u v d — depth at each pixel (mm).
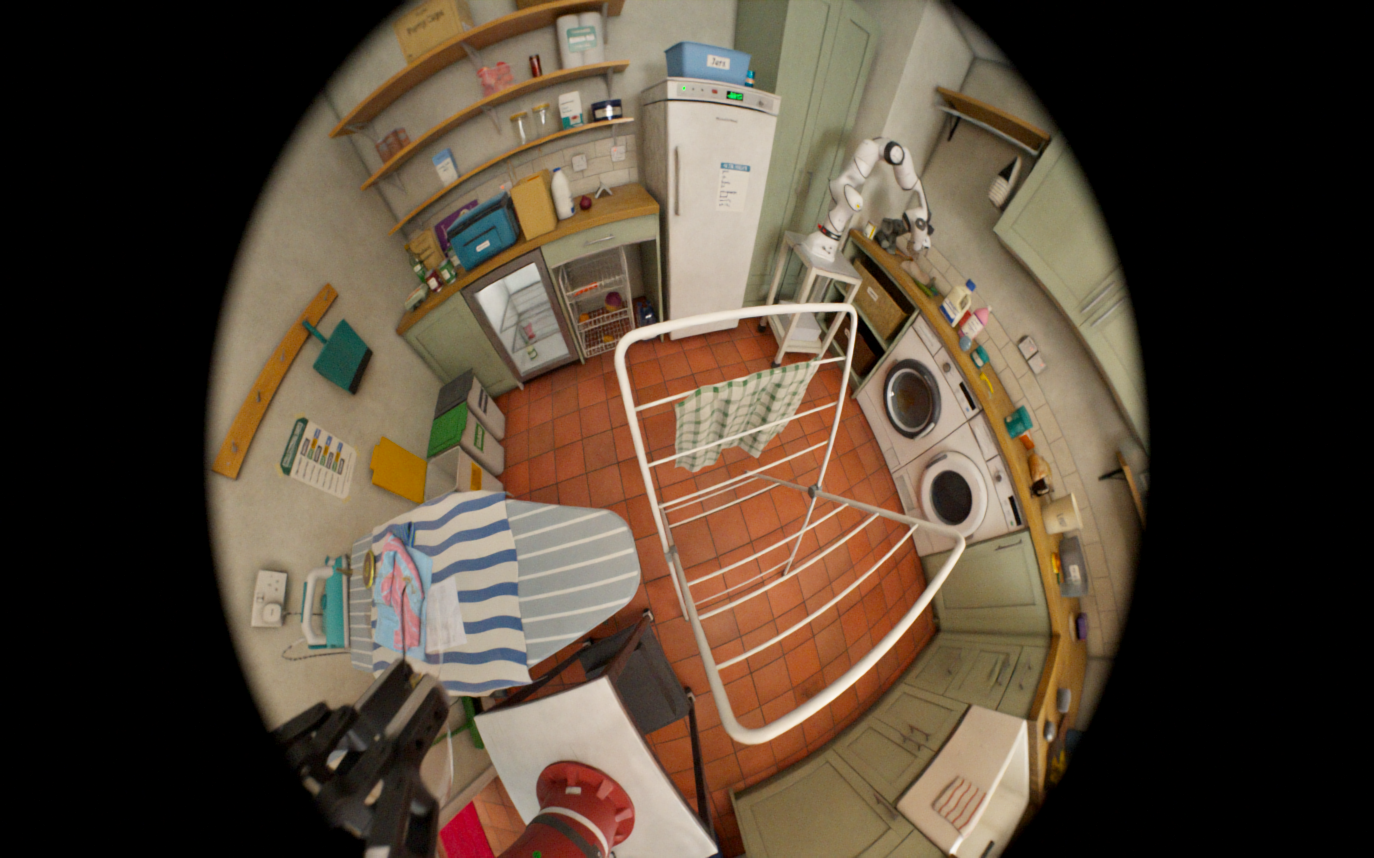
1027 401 453
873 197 823
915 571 1089
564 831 126
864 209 906
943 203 575
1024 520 376
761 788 657
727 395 473
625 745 277
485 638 306
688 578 1166
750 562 1190
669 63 417
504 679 279
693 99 481
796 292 1704
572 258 1010
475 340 1084
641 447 466
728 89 448
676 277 1256
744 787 696
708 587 1148
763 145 667
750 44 382
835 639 1002
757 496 1318
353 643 210
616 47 402
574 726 285
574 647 1013
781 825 399
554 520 398
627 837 181
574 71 395
